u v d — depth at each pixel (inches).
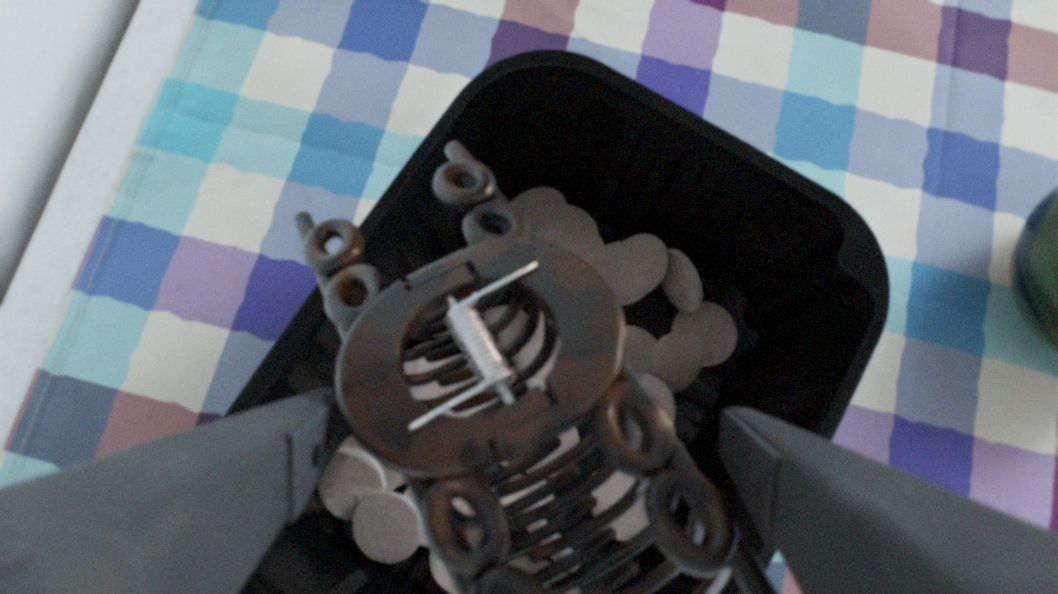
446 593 10.16
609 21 12.69
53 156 12.67
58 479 3.02
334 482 10.17
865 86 12.48
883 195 11.97
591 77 9.06
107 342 11.05
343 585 8.67
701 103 12.31
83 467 3.19
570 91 9.41
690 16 12.75
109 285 11.28
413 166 8.63
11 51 11.18
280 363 8.05
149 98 12.14
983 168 12.14
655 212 10.81
